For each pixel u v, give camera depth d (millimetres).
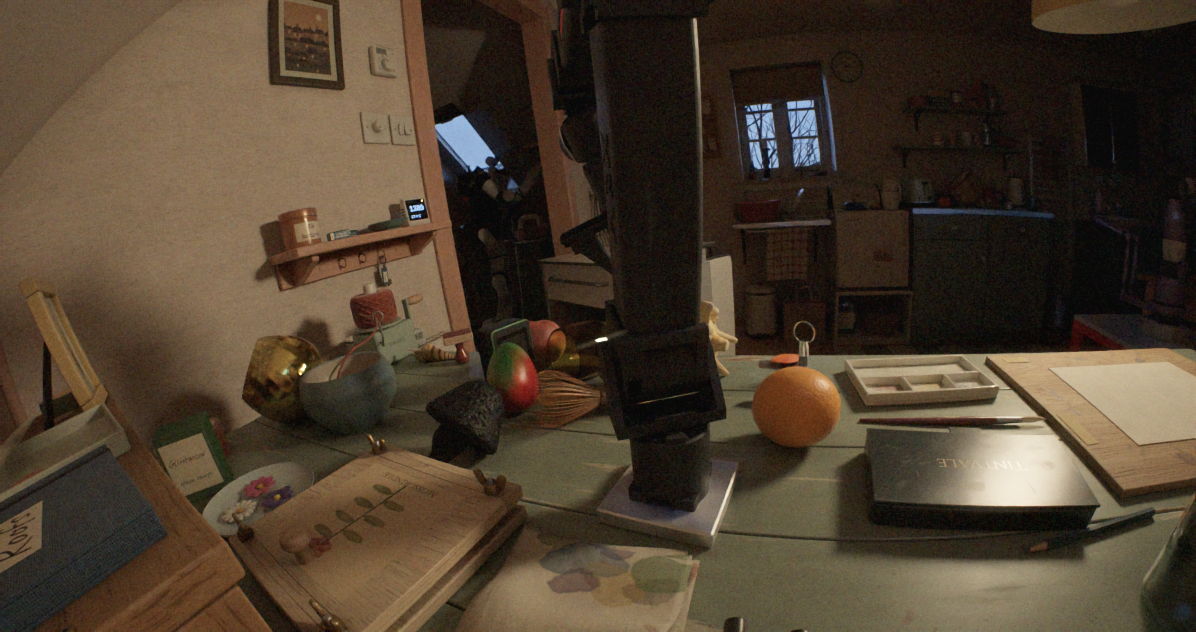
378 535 266
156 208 515
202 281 615
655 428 283
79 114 336
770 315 2786
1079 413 238
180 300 575
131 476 135
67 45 212
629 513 296
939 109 1947
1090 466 186
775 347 2651
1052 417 256
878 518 239
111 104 388
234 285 680
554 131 1955
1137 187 1303
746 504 301
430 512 289
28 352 302
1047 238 1622
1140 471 140
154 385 524
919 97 1988
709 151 2883
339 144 892
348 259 929
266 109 699
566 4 179
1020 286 1811
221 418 647
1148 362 241
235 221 672
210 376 631
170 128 512
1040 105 1622
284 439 516
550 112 1929
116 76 381
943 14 1572
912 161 2283
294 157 783
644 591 231
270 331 757
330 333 900
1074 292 1830
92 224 401
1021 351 1790
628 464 383
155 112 475
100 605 59
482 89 2509
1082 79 1334
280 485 390
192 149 564
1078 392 265
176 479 344
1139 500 128
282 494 362
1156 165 1147
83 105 338
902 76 2107
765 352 2598
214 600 91
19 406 268
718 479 316
